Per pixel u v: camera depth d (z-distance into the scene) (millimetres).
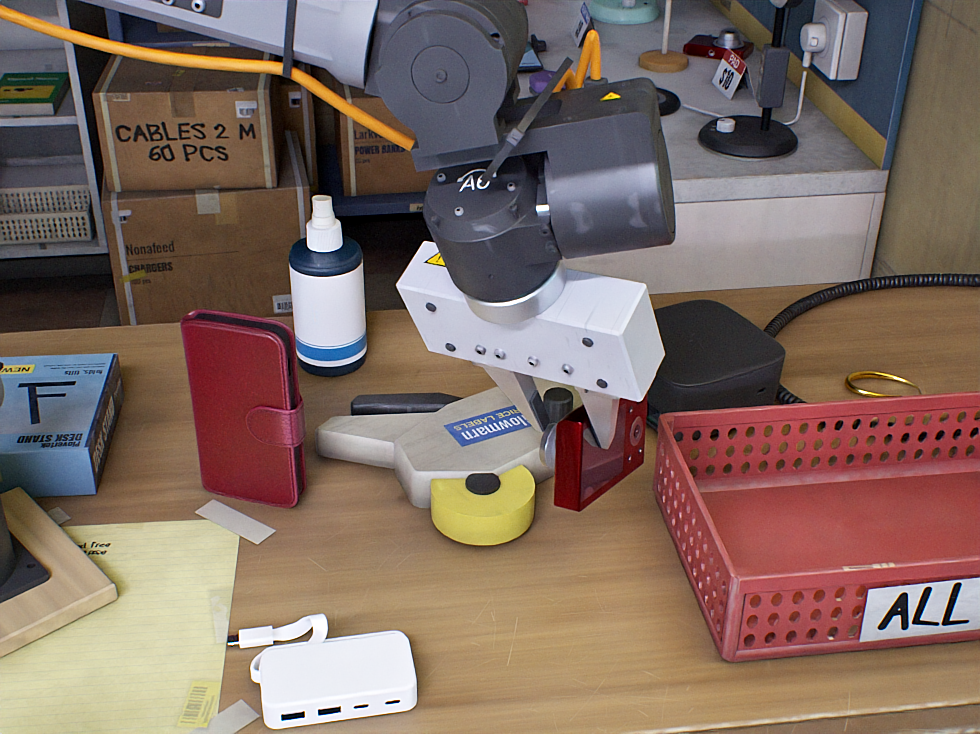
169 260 2810
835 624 765
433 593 823
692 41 1940
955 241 1431
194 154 2723
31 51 3298
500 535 856
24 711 736
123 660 770
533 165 614
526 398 746
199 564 845
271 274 2879
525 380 740
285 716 725
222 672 762
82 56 2919
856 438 976
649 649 782
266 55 2852
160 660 771
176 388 1027
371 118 593
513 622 801
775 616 804
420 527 880
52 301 3038
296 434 859
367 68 573
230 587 826
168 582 830
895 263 1583
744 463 947
